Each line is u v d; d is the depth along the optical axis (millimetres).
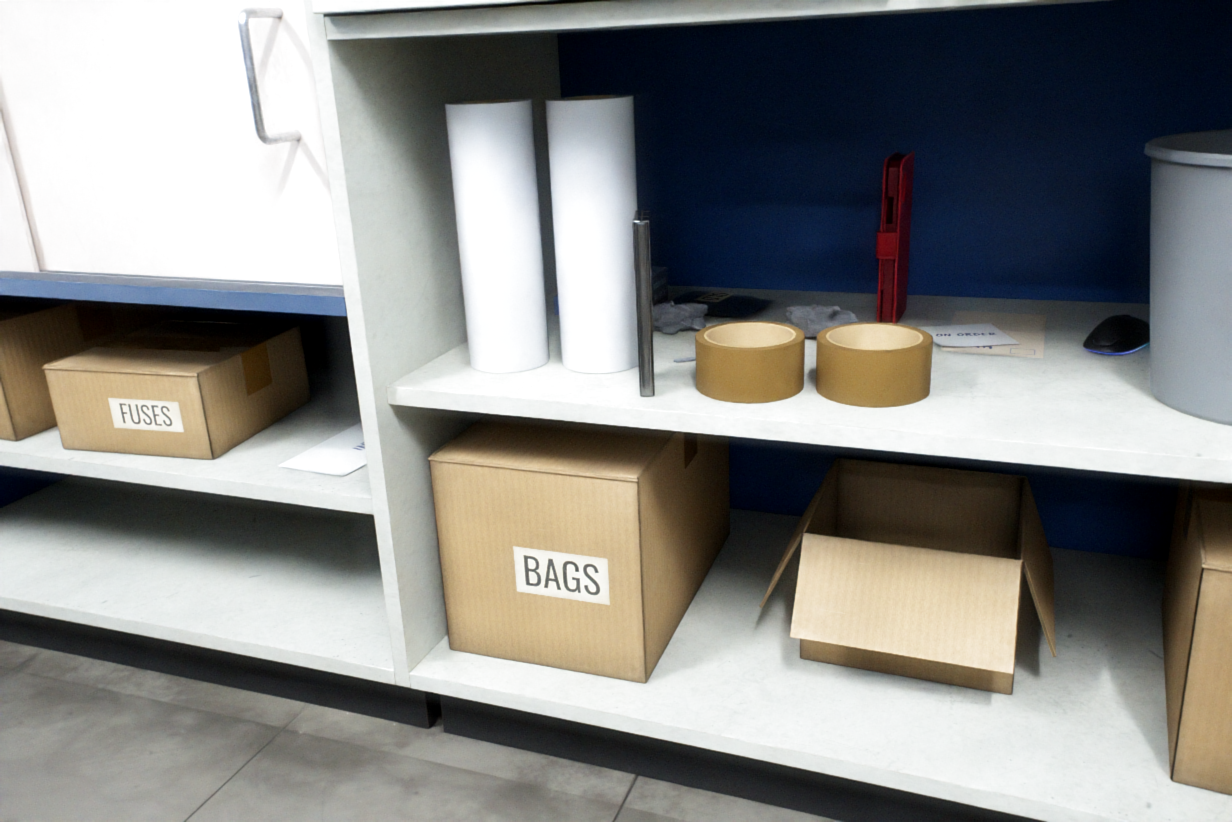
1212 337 780
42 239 1072
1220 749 843
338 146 892
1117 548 1230
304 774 1092
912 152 1088
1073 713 959
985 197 1156
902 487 1163
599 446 1034
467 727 1129
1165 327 820
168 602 1228
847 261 1234
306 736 1152
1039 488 1240
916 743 927
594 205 936
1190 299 787
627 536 977
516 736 1107
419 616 1075
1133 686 993
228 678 1243
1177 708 865
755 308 1174
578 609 1023
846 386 871
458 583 1066
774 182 1235
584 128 914
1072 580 1181
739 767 1014
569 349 995
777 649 1075
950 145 1152
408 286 1006
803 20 1165
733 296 1200
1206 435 780
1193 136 866
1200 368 796
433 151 1029
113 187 1016
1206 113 1058
